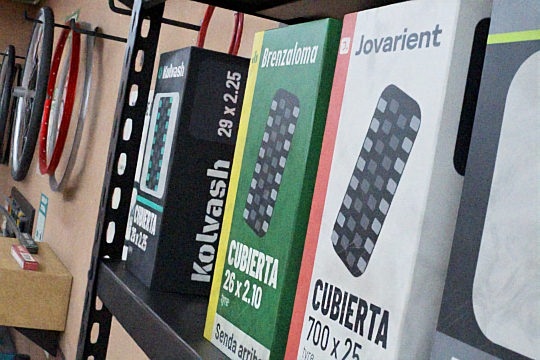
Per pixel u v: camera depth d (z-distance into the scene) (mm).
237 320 537
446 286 335
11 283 2574
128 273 805
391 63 402
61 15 3966
